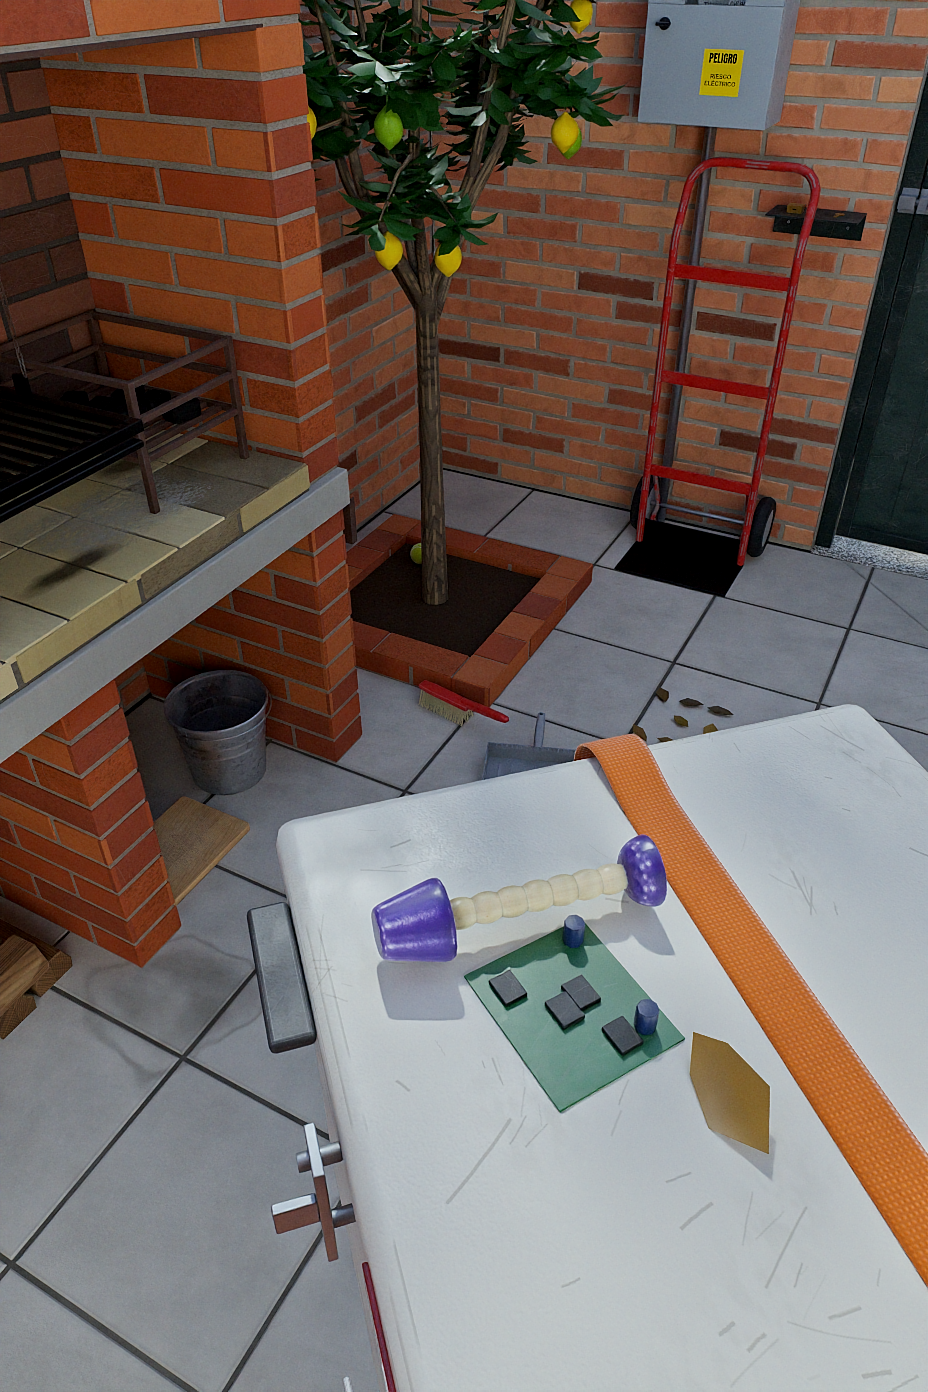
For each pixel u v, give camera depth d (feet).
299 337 6.045
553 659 9.179
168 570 5.545
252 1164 5.450
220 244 5.836
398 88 6.074
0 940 6.241
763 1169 1.531
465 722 8.463
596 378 10.812
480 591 9.845
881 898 1.958
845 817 2.136
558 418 11.311
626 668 9.062
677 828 2.104
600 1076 1.649
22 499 4.597
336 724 7.847
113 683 5.453
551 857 2.046
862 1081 1.642
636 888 1.875
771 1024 1.728
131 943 6.344
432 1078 1.653
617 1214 1.477
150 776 7.953
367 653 8.910
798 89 8.512
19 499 4.597
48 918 6.751
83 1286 4.964
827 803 2.170
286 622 7.389
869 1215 1.476
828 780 2.229
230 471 6.339
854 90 8.331
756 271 9.455
